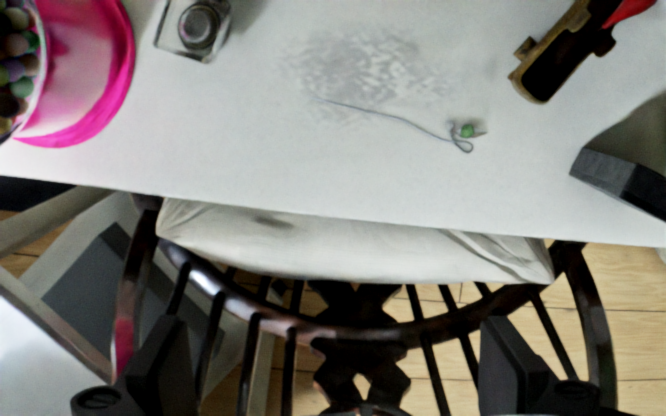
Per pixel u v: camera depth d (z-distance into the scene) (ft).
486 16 1.854
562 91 1.982
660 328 5.395
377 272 2.060
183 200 1.847
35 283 2.848
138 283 1.604
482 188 1.930
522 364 0.490
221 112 1.596
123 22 1.407
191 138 1.570
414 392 4.634
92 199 2.441
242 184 1.648
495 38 1.875
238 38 1.584
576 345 5.108
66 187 3.395
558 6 1.934
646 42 2.066
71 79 1.165
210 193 1.613
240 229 1.868
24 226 1.819
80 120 1.336
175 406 0.412
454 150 1.879
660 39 2.083
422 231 2.144
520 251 2.302
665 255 4.963
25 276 2.859
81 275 2.700
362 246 2.037
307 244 1.959
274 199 1.691
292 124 1.683
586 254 5.018
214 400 4.022
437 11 1.796
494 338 0.545
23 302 1.572
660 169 2.156
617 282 5.163
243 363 1.802
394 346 2.233
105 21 1.342
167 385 0.396
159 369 0.383
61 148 1.409
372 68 1.749
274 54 1.633
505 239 2.293
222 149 1.611
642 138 2.112
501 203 1.961
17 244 1.747
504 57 1.895
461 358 4.744
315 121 1.708
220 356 3.368
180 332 0.454
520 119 1.944
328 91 1.710
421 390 4.654
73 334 1.687
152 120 1.515
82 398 0.333
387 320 2.379
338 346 2.135
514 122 1.938
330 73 1.703
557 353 2.157
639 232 2.162
